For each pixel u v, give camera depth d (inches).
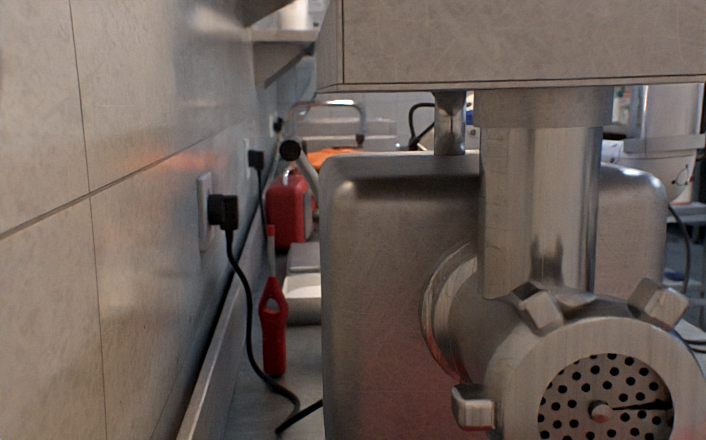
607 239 18.93
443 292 17.89
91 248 15.93
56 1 14.36
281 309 35.33
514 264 15.21
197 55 33.90
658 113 34.16
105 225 17.08
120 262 18.37
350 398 19.40
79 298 15.03
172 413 25.16
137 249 20.26
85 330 15.40
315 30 75.34
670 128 34.23
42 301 12.98
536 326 12.62
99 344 16.41
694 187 230.19
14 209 11.86
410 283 18.81
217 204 33.21
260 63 79.34
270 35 75.13
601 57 12.94
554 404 13.31
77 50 15.51
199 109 33.82
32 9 13.07
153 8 23.91
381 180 18.80
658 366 12.75
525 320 12.70
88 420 15.58
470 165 21.25
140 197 20.81
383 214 18.42
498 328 14.52
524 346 12.71
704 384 12.86
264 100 101.51
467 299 16.87
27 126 12.54
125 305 18.79
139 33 21.60
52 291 13.48
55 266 13.66
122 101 19.14
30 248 12.48
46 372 13.14
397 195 18.48
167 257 24.66
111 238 17.58
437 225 18.57
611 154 36.93
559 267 15.04
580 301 13.02
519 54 12.83
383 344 19.07
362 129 100.58
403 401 19.41
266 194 62.58
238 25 59.33
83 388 15.24
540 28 12.78
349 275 18.76
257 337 42.07
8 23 11.98
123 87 19.32
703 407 12.94
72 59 15.14
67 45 14.87
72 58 15.14
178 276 26.74
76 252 14.90
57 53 14.24
